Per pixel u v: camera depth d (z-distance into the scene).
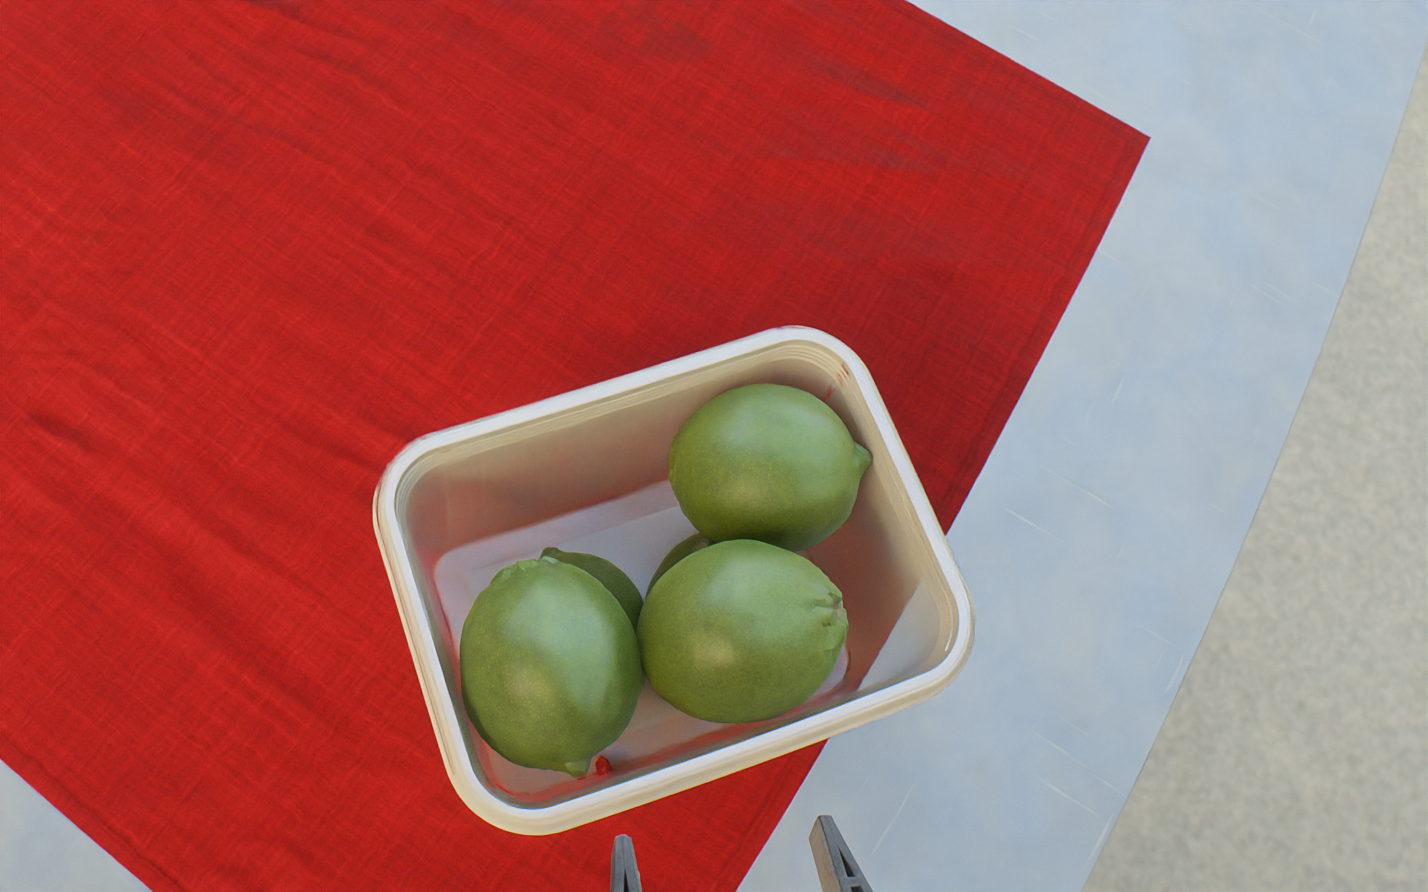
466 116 0.693
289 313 0.640
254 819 0.523
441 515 0.546
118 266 0.655
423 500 0.521
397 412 0.613
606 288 0.642
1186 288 0.630
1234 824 1.137
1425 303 1.402
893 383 0.611
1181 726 1.189
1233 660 1.218
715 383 0.522
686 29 0.717
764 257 0.647
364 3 0.731
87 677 0.554
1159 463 0.585
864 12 0.719
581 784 0.490
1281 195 0.654
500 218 0.663
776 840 0.512
